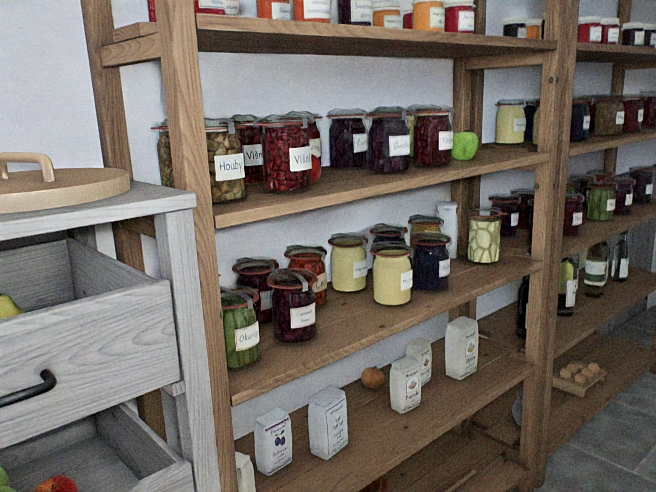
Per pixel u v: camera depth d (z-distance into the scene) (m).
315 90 1.406
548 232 1.642
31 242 1.023
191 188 0.844
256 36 0.930
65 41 1.005
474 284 1.473
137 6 1.079
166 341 0.747
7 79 0.955
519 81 2.028
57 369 0.657
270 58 1.301
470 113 1.819
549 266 1.718
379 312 1.308
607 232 1.946
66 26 1.002
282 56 1.322
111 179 0.723
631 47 1.812
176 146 0.837
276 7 1.121
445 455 1.923
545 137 1.571
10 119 0.968
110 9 1.003
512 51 1.528
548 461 2.057
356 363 1.687
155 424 1.208
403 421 1.465
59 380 0.660
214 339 0.917
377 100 1.559
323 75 1.415
